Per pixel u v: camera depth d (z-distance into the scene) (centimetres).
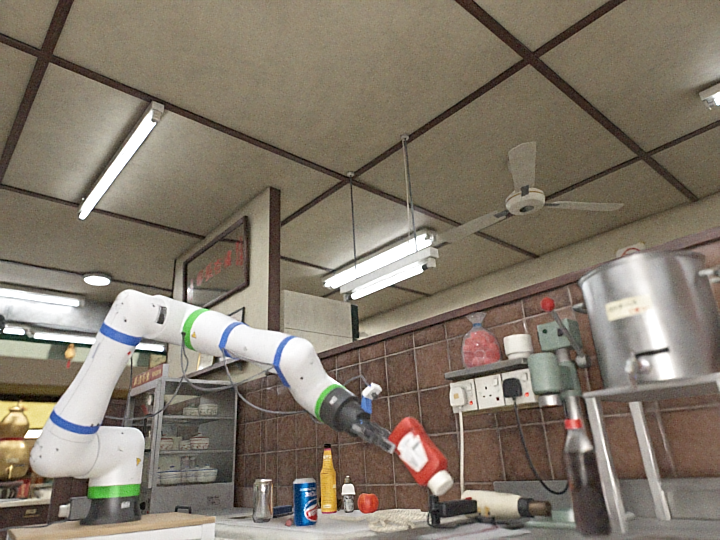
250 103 234.0
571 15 196.6
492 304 164.2
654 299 103.0
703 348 98.1
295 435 232.2
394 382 191.7
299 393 129.6
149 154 266.9
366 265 407.1
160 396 247.9
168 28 192.5
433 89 231.6
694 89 241.0
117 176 284.6
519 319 157.2
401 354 192.0
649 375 99.8
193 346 141.3
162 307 138.5
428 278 469.0
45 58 201.5
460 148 276.5
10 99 223.5
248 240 309.2
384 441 114.8
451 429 167.6
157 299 139.2
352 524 136.5
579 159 293.0
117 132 248.6
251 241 305.9
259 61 210.4
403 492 177.5
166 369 254.0
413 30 199.5
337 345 304.0
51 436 126.8
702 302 102.2
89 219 329.7
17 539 114.1
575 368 131.9
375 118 248.8
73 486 301.9
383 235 376.1
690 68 227.5
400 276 242.6
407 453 112.0
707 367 96.7
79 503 135.7
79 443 129.1
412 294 510.9
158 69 211.6
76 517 134.3
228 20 190.5
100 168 276.5
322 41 202.2
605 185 323.1
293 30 196.4
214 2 183.0
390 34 200.7
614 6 192.4
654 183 323.9
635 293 105.1
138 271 416.7
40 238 351.5
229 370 293.1
